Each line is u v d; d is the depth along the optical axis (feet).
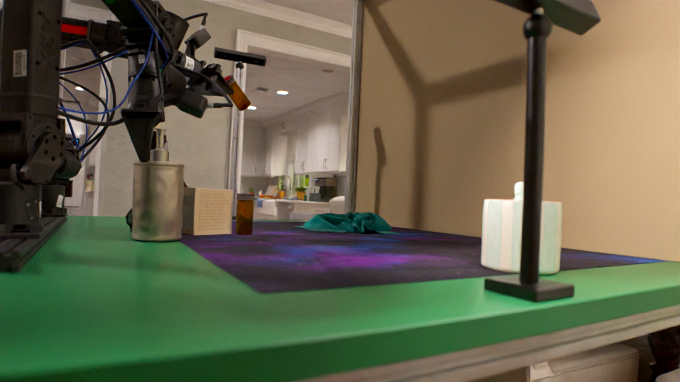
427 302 1.188
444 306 1.149
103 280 1.261
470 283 1.502
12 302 0.961
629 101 2.659
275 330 0.878
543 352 1.249
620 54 2.715
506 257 1.758
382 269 1.714
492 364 1.140
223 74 10.588
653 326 1.586
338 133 20.231
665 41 2.481
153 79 2.410
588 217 2.866
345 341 0.876
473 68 3.832
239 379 0.768
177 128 10.058
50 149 1.699
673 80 2.440
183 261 1.694
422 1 4.487
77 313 0.913
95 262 1.559
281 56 11.706
